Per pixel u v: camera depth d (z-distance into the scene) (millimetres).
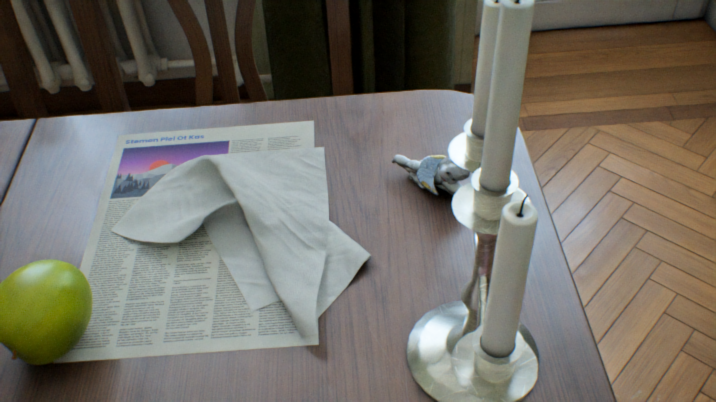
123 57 2059
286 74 1823
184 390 657
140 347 693
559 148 1975
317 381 655
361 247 757
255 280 743
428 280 731
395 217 798
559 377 643
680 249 1693
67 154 912
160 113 963
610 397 626
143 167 885
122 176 875
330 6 1030
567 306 698
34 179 881
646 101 2100
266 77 1963
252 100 1137
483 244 540
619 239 1726
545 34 2388
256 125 931
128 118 959
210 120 945
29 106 1095
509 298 403
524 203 369
